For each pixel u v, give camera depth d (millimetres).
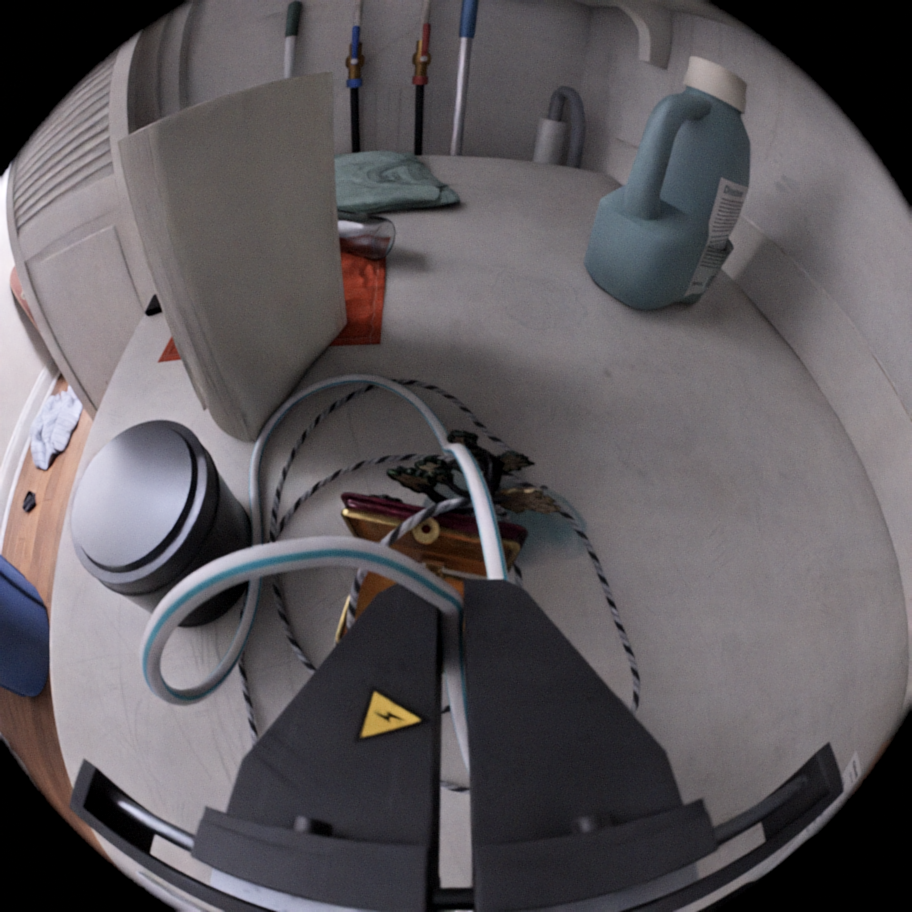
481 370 261
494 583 103
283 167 147
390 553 84
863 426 243
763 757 123
